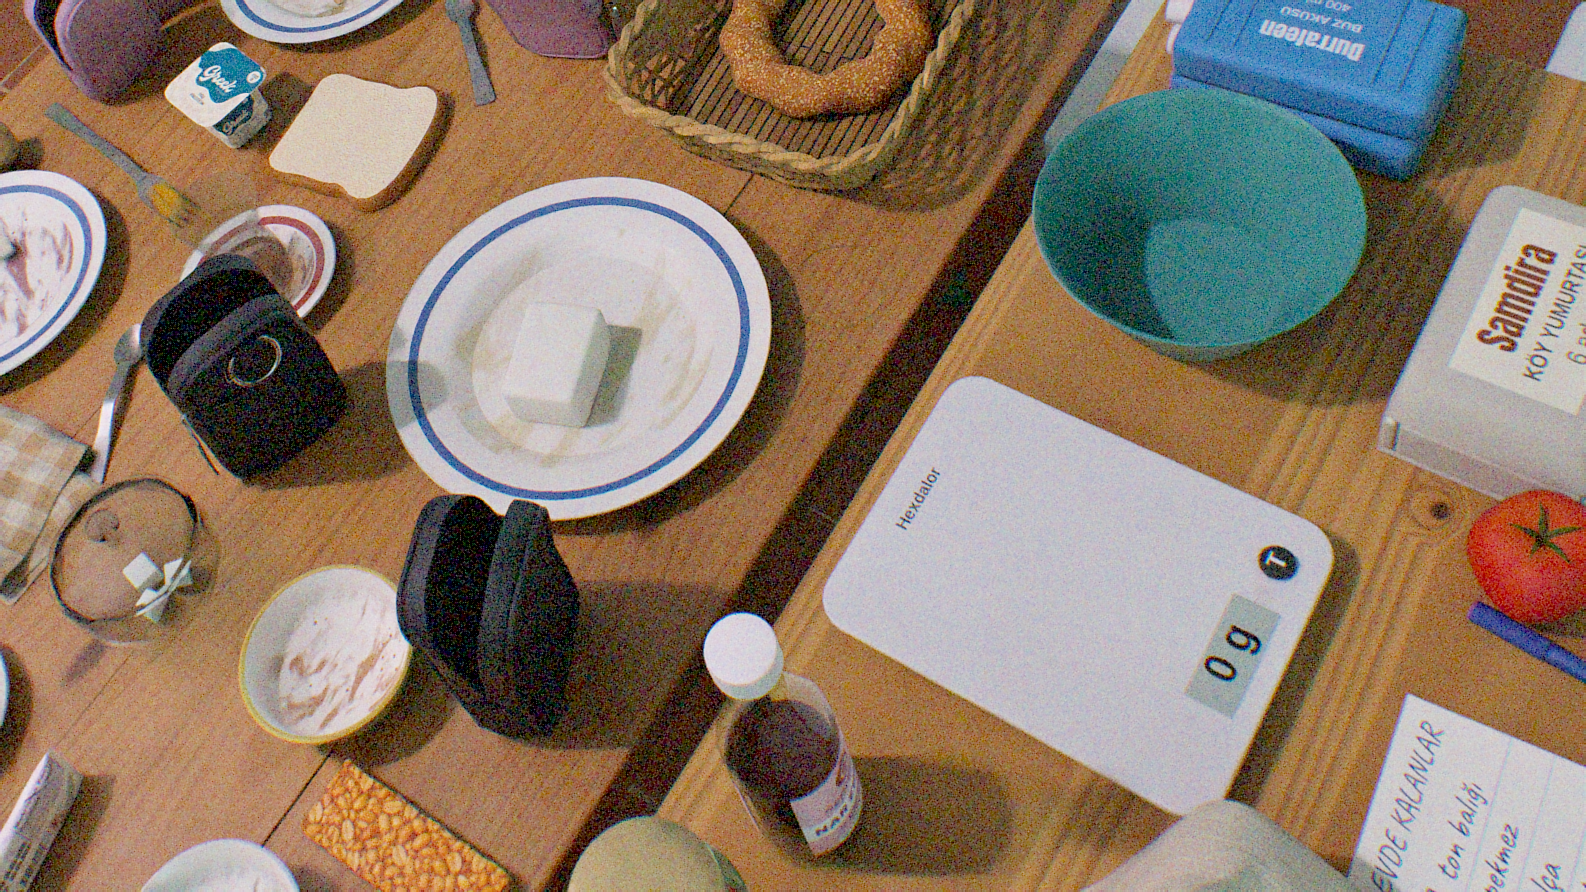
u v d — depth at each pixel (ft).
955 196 3.778
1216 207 3.480
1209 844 2.536
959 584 3.085
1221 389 3.273
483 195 4.092
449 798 3.177
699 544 3.387
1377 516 3.050
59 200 4.327
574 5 4.053
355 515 3.610
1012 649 2.989
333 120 4.307
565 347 3.604
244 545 3.625
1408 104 3.328
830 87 3.912
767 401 3.558
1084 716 2.889
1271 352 3.298
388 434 3.720
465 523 3.148
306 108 4.356
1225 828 2.551
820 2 4.210
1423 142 3.417
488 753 3.214
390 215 4.119
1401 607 2.941
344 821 3.146
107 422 3.883
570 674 3.277
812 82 3.942
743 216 3.876
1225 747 2.807
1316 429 3.179
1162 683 2.894
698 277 3.728
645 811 5.489
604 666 3.271
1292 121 3.317
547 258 3.887
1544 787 2.699
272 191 4.258
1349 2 3.509
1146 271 3.458
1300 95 3.452
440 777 3.206
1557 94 3.517
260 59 4.574
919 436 3.290
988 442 3.249
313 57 4.532
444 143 4.228
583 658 3.291
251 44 4.620
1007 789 2.899
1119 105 3.429
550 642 3.172
